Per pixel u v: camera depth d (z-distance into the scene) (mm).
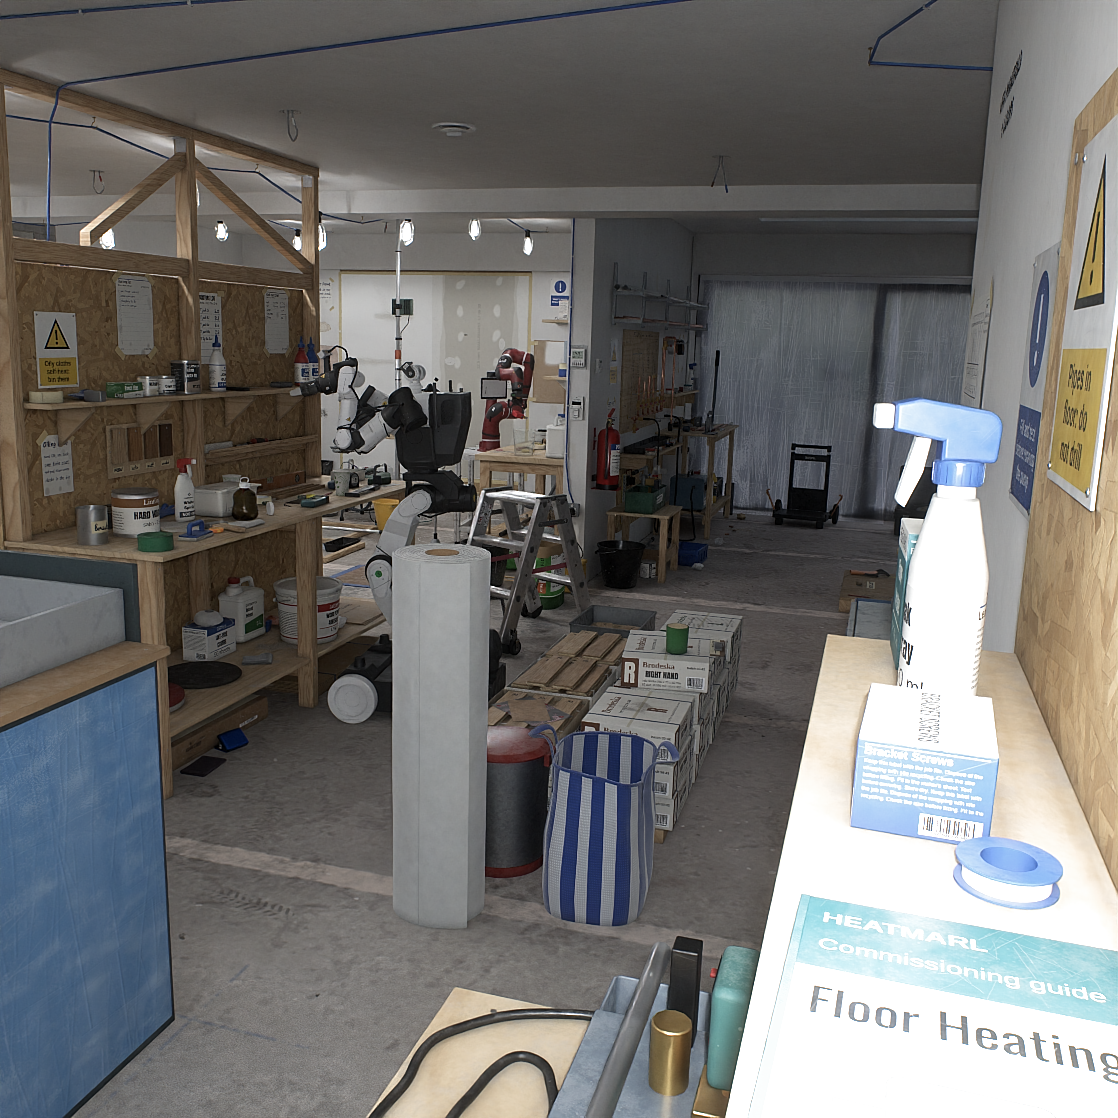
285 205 6127
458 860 2829
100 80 3416
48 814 2001
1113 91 752
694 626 4591
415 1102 1068
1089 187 795
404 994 2577
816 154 4444
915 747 598
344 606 5328
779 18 2615
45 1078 2049
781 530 9287
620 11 2601
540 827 3192
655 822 3121
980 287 1986
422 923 2873
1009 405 1380
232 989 2573
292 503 4550
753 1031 431
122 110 3856
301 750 4073
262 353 5002
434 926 2868
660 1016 892
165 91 3607
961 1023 430
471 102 3662
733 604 6577
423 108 3779
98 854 2147
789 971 463
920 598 720
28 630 2042
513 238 10218
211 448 4603
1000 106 1867
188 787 3710
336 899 3003
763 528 9362
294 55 3099
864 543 8782
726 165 4790
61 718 2014
